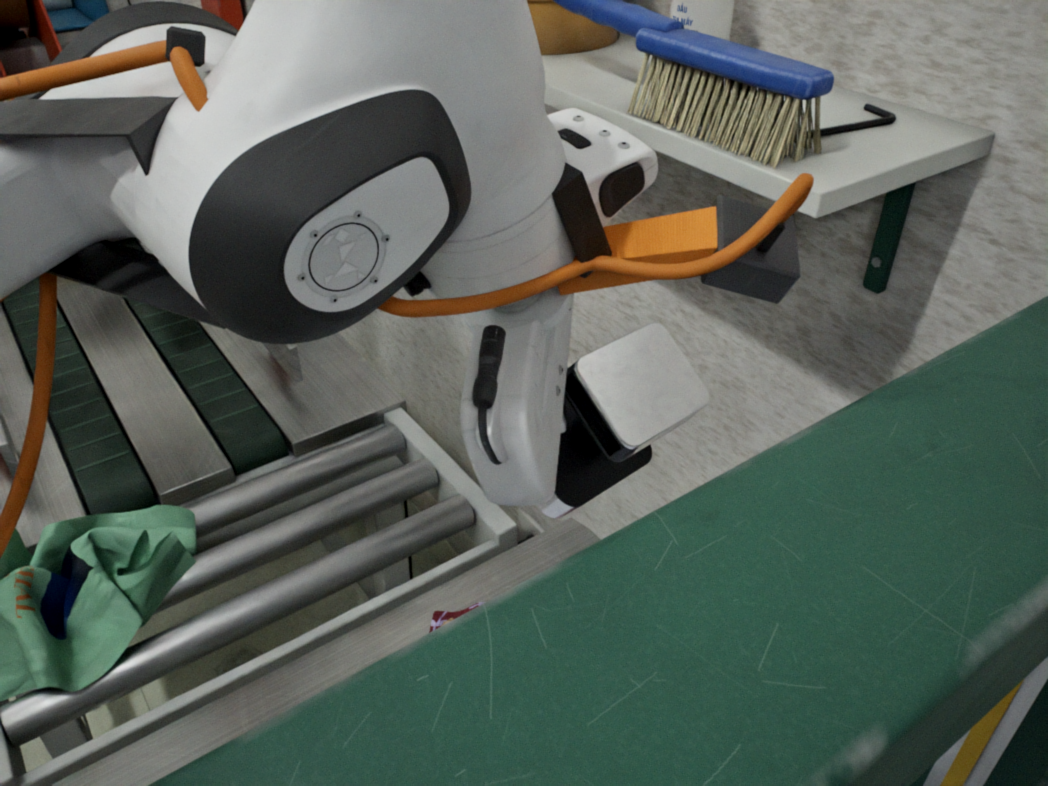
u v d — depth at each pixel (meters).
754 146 0.581
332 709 0.197
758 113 0.575
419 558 2.027
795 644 0.212
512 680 0.203
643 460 0.674
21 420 1.197
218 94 0.288
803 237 0.812
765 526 0.245
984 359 0.317
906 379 0.306
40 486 1.084
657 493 1.168
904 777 0.221
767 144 0.594
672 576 0.230
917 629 0.215
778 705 0.198
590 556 0.236
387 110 0.292
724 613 0.220
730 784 0.182
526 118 0.341
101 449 1.139
